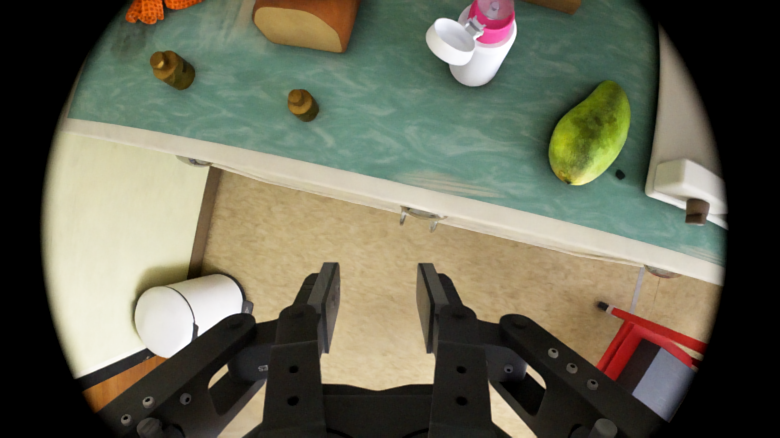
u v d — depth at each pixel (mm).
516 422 1197
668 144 317
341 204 1257
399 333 1238
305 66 376
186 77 376
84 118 409
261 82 381
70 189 654
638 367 891
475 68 311
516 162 355
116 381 1363
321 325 105
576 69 347
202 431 72
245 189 1292
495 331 96
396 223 1238
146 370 1343
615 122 292
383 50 368
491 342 91
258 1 295
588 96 323
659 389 844
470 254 1213
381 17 368
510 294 1200
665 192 309
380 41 368
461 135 360
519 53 353
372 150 369
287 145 378
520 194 354
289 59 378
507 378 92
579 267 1176
